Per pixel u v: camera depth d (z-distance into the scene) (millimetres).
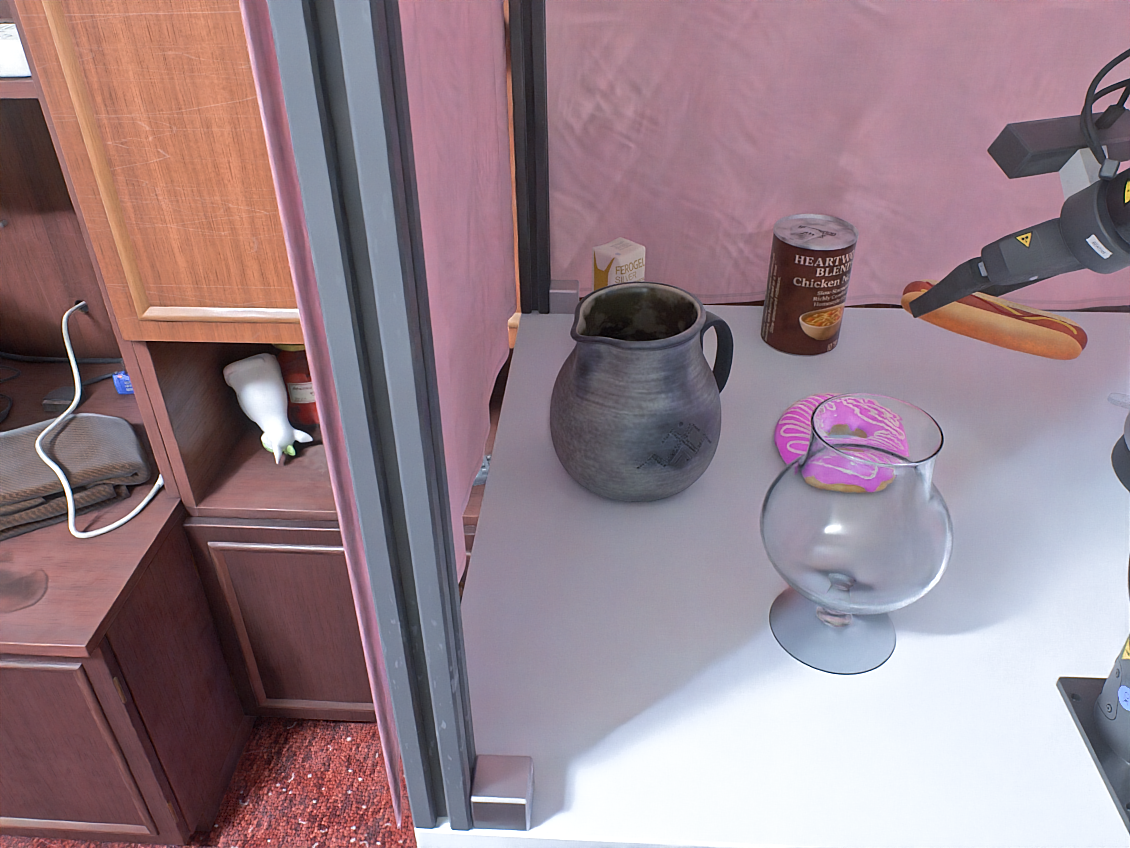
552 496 683
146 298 1039
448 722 409
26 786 1217
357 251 288
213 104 910
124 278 1028
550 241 924
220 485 1283
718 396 656
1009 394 796
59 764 1183
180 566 1240
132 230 993
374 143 261
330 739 1487
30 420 1400
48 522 1188
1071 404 782
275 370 1308
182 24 869
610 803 470
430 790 443
